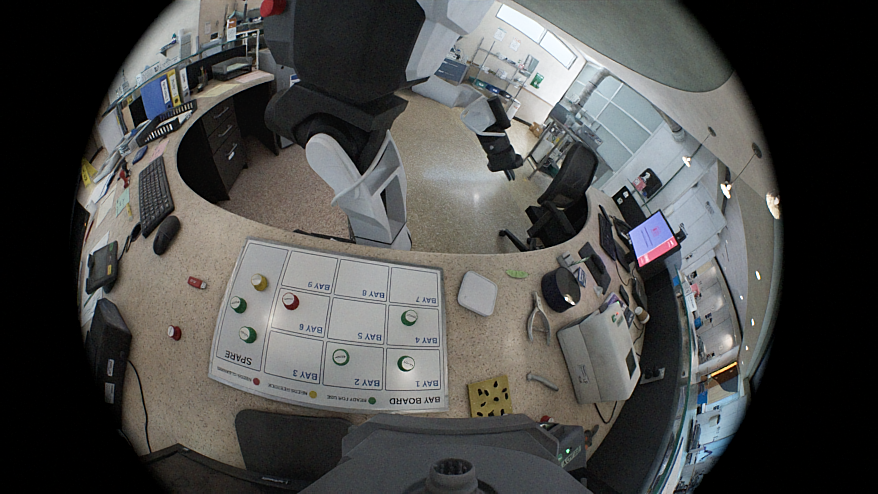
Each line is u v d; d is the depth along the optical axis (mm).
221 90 603
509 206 2087
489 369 381
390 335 351
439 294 426
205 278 266
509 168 593
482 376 368
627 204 1482
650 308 773
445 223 1627
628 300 716
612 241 945
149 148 267
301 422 216
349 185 342
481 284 469
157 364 124
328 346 304
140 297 149
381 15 110
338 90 211
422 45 162
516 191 2328
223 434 144
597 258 719
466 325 419
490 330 430
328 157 305
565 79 3513
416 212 1586
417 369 333
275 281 323
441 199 1763
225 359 216
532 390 378
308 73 187
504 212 1992
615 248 949
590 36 1164
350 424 243
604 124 2988
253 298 291
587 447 290
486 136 512
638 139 2262
